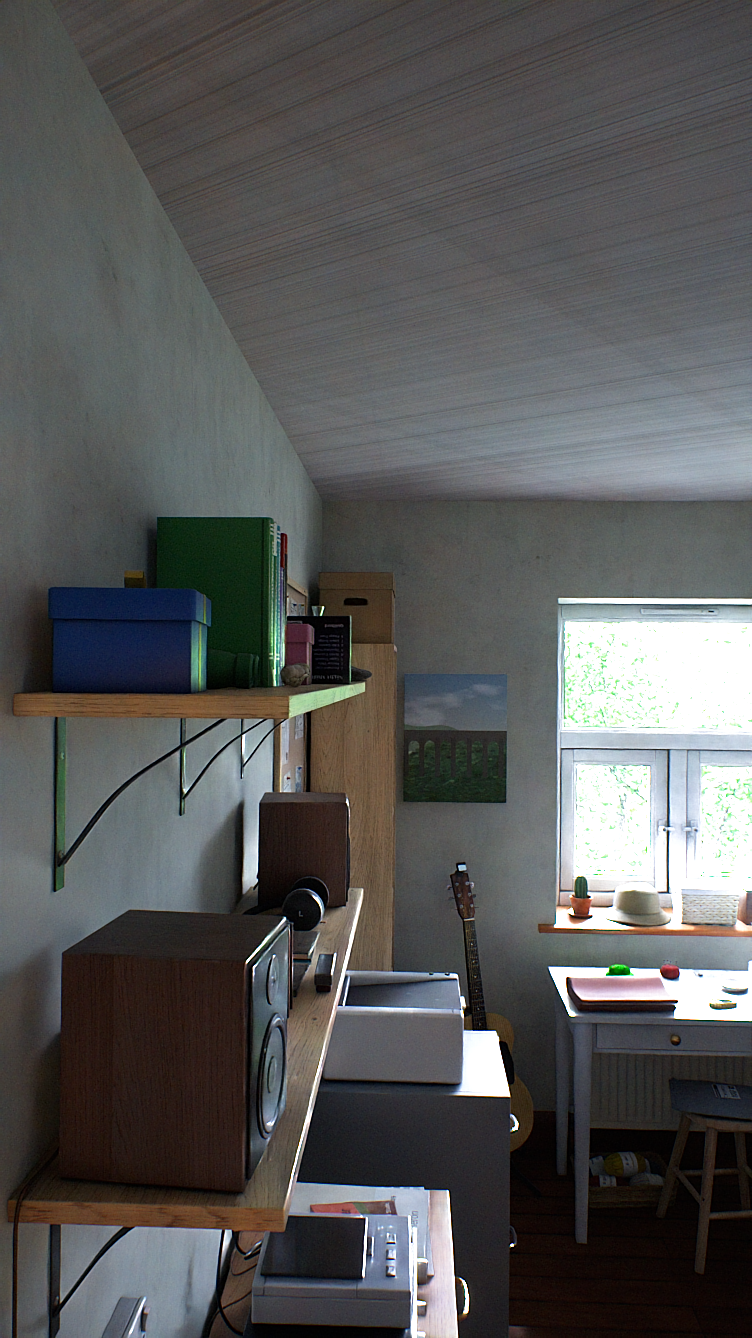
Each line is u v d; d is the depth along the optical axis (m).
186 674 0.910
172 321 1.453
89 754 1.098
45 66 0.954
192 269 1.578
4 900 0.874
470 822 3.733
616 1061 3.606
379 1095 2.585
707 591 3.699
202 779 1.683
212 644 1.314
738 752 4.001
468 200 1.364
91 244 1.091
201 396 1.651
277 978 0.993
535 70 1.069
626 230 1.452
